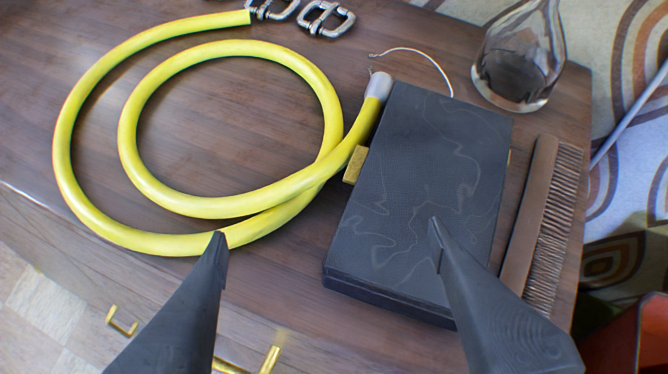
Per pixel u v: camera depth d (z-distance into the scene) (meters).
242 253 0.275
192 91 0.342
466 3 0.390
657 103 0.377
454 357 0.248
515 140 0.331
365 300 0.260
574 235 0.291
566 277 0.275
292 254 0.277
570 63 0.384
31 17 0.394
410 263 0.241
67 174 0.284
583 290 0.707
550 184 0.308
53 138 0.314
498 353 0.128
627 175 0.469
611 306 0.676
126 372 0.124
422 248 0.245
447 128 0.289
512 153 0.325
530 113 0.347
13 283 1.099
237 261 0.273
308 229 0.286
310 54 0.367
